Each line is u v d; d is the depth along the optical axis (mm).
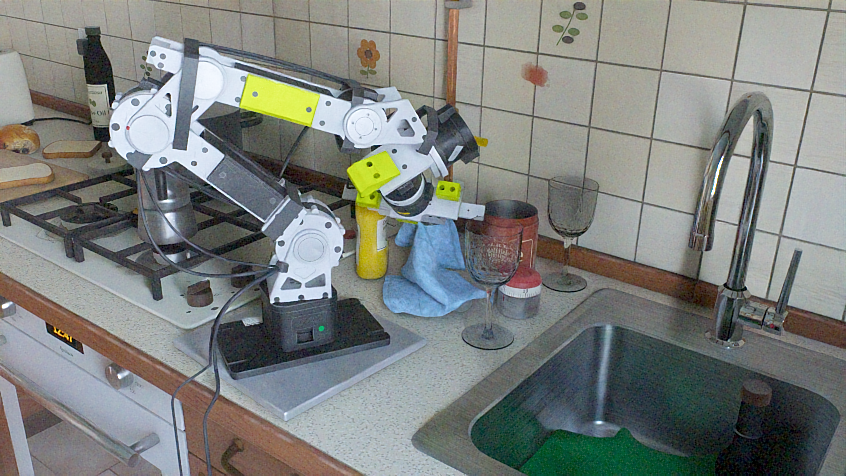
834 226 1031
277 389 930
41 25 2101
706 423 1068
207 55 896
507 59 1256
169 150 870
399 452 845
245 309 1136
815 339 1082
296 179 1519
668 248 1185
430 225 1149
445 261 1238
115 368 1128
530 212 1235
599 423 1160
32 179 1544
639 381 1115
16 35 2201
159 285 1133
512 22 1231
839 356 1047
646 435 1129
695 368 1059
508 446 980
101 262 1257
